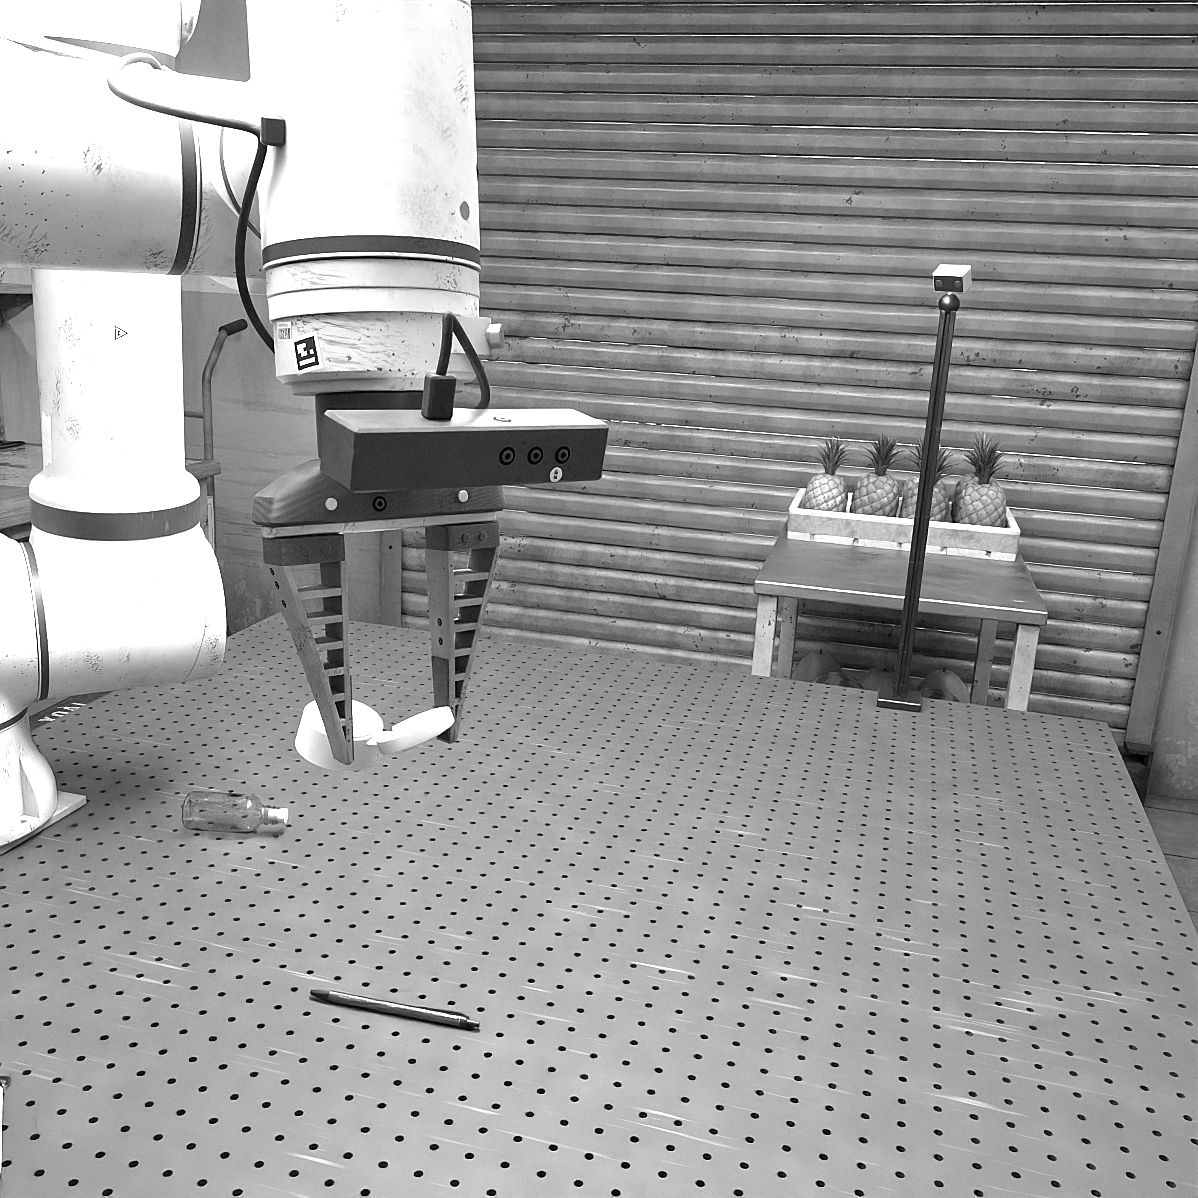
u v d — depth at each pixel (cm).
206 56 352.7
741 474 337.2
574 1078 84.7
